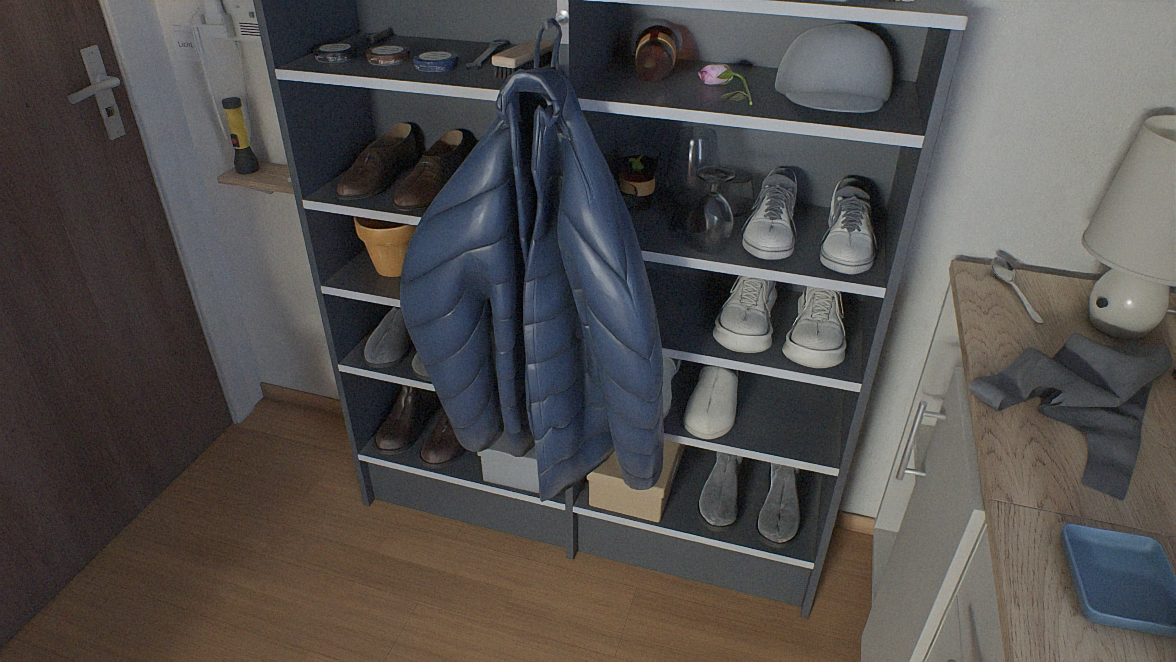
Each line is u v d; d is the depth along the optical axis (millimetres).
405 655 1669
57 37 1544
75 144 1629
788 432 1580
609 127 1520
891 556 1468
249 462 2160
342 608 1767
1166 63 1233
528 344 1310
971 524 989
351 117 1646
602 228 1148
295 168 1498
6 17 1435
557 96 1116
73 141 1623
